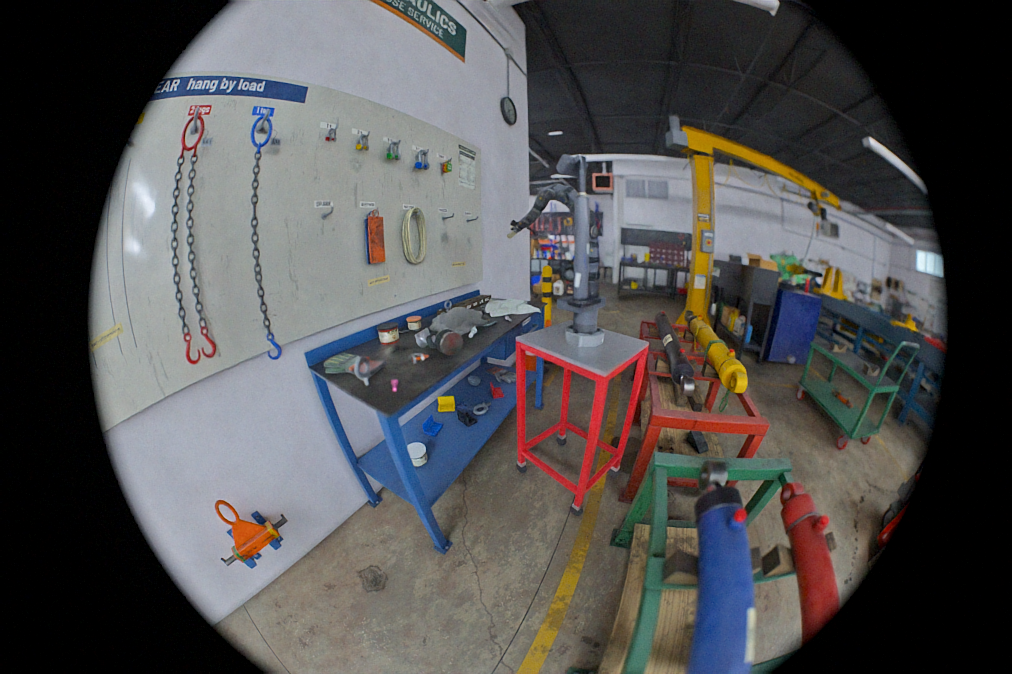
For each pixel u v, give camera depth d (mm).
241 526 336
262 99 335
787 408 1439
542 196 929
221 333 434
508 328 1237
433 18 824
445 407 1457
